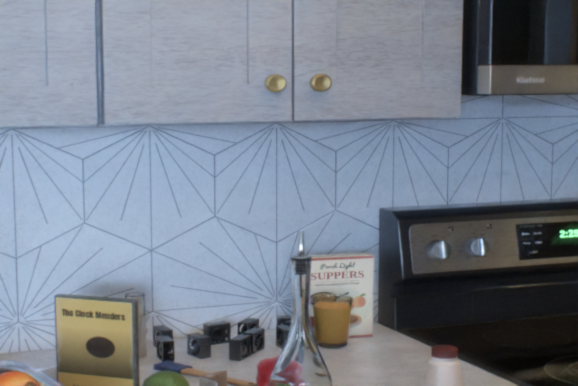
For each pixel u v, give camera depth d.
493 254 2.392
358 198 2.382
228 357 2.140
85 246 2.194
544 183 2.536
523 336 2.299
